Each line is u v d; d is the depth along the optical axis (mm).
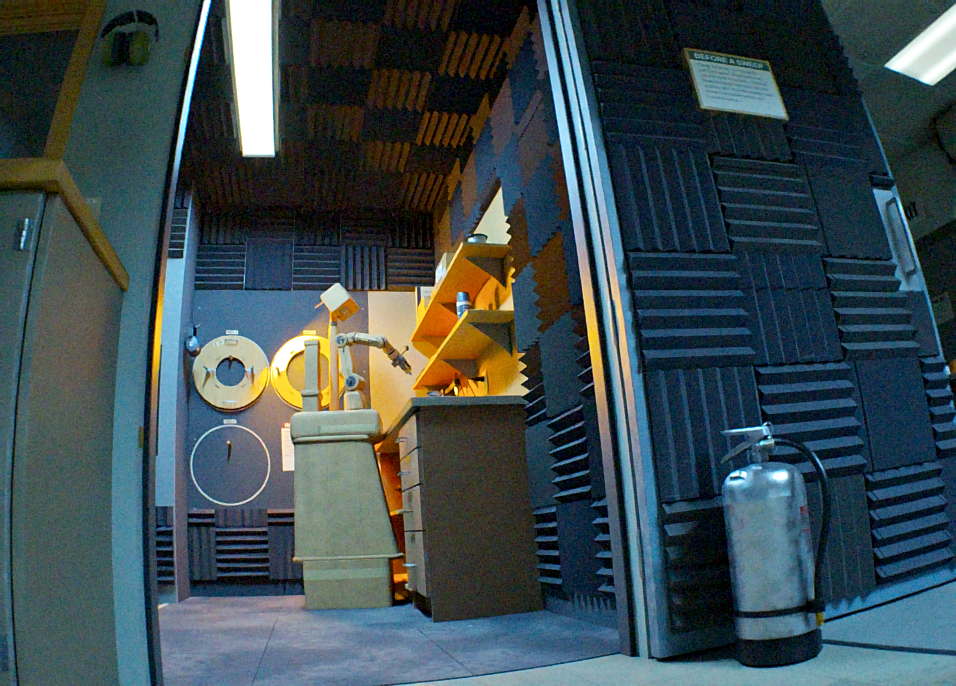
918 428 1510
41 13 1415
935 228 4164
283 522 3443
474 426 2447
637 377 1455
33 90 2491
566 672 1306
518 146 2567
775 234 1617
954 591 1331
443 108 3135
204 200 3761
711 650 1321
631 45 1726
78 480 960
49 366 851
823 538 1088
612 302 1555
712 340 1486
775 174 1686
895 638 1069
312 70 2733
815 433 1459
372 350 3898
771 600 1113
